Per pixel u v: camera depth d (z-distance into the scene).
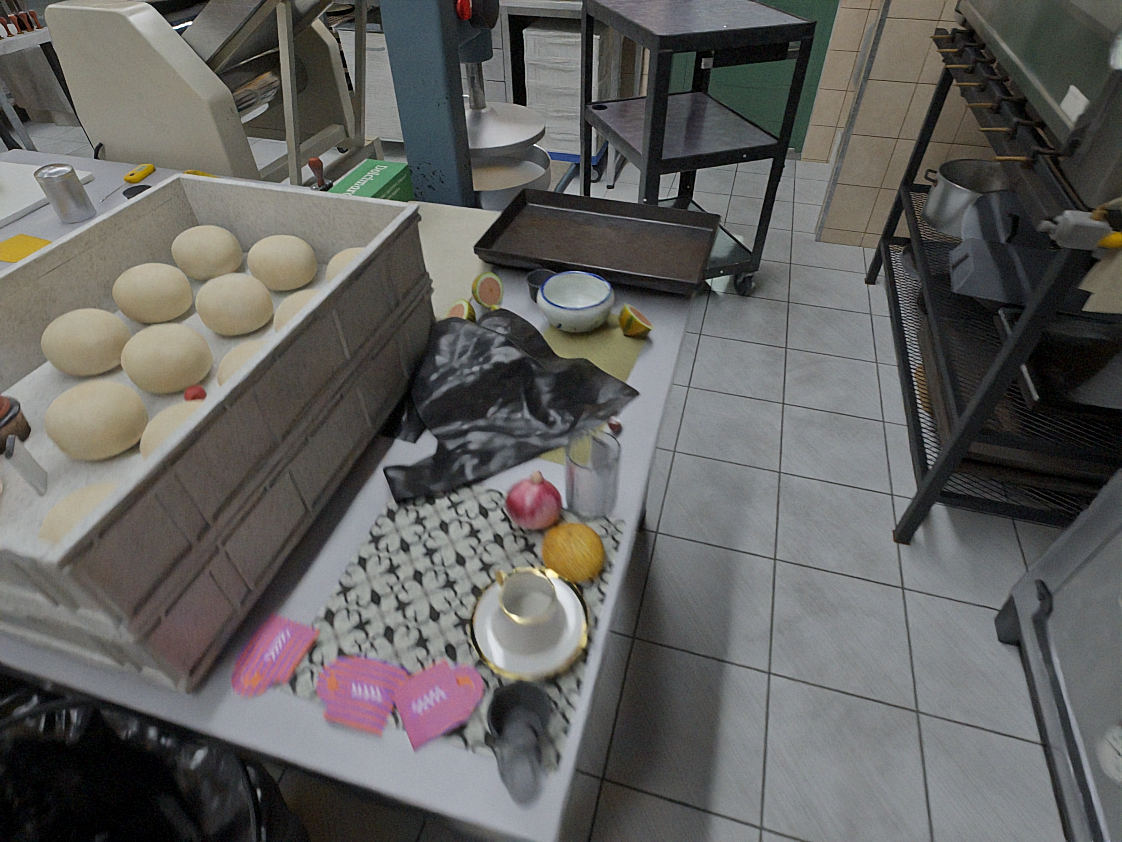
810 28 2.034
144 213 0.892
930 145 2.720
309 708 0.609
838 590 1.716
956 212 2.167
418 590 0.701
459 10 1.296
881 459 2.068
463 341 0.909
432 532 0.759
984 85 1.669
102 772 0.767
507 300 1.127
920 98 2.616
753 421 2.199
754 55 2.084
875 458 2.071
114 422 0.649
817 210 3.386
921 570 1.761
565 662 0.618
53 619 0.559
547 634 0.624
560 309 0.992
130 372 0.716
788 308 2.706
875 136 2.757
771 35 2.007
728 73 3.819
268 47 1.760
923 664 1.565
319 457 0.761
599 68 3.243
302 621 0.676
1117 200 1.086
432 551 0.739
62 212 1.327
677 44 1.926
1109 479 1.597
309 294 0.788
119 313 0.873
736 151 2.241
